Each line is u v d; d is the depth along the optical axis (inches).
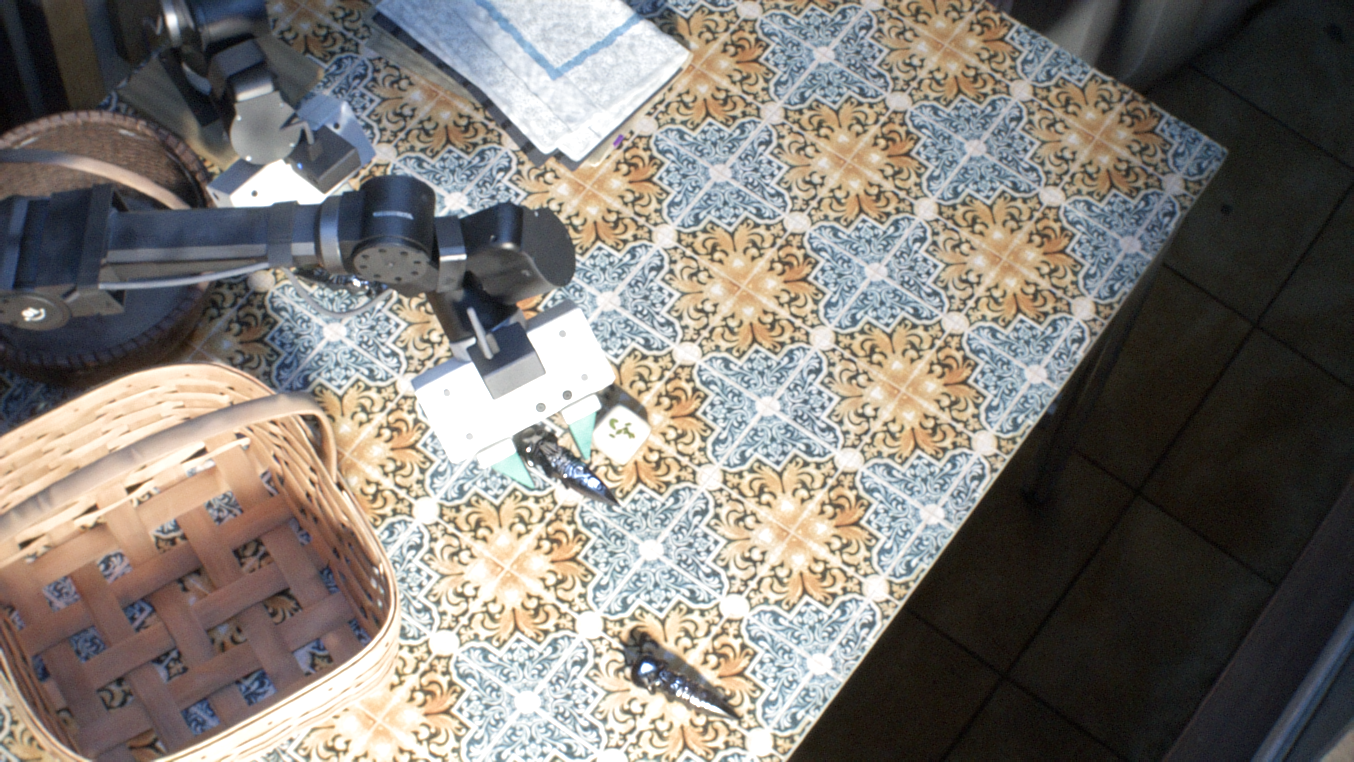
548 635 74.76
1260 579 110.25
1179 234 119.11
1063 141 84.92
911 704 106.30
